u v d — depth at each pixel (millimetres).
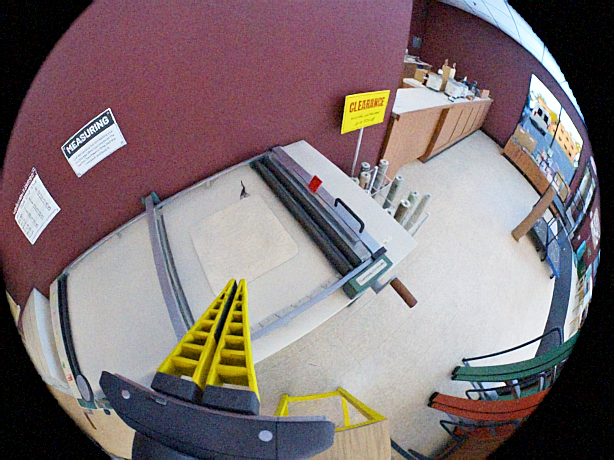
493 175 2337
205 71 523
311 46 641
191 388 76
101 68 274
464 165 2404
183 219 718
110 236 623
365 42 722
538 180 2067
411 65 3185
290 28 541
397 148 1572
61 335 340
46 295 447
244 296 158
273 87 712
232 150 826
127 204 663
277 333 500
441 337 1178
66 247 513
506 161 2679
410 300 410
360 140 1186
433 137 2022
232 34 468
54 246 449
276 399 1004
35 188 261
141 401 53
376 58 827
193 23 367
